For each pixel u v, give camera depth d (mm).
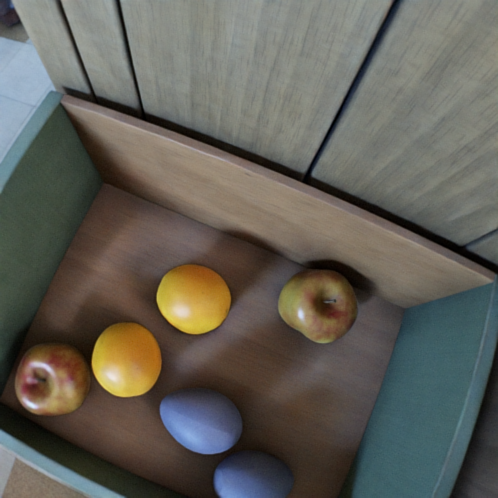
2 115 1023
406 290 353
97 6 181
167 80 228
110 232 396
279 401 367
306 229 317
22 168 258
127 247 394
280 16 153
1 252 271
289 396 369
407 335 373
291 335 386
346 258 340
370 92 175
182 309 322
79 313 371
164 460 341
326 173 260
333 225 290
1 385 334
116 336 314
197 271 336
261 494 287
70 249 388
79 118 283
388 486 272
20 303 328
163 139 267
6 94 1045
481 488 229
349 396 374
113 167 357
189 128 274
